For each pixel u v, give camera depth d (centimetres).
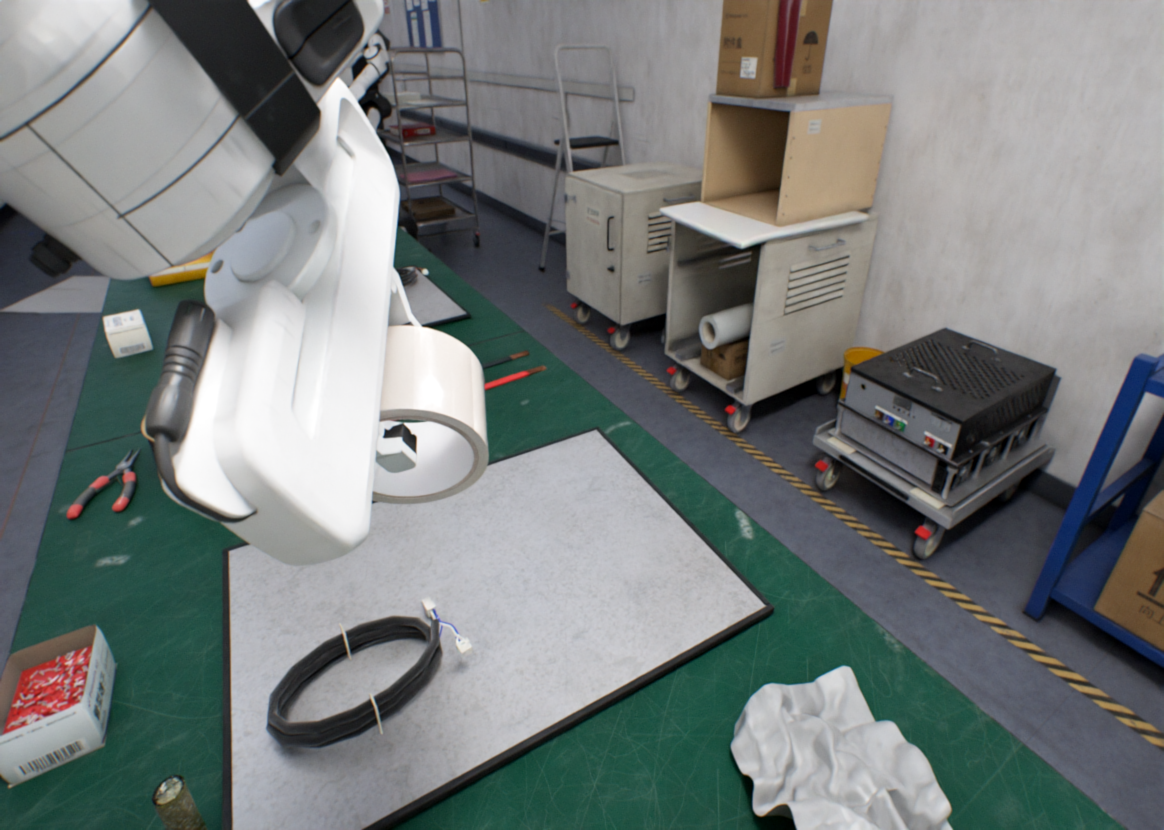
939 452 188.5
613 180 312.1
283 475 20.8
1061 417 214.5
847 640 68.7
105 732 59.8
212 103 18.0
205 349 20.2
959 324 237.8
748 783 55.6
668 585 74.5
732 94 234.2
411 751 57.3
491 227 551.8
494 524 84.1
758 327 235.1
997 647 170.5
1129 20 177.5
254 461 19.8
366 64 355.4
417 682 61.4
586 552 79.4
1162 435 184.8
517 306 389.3
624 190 291.6
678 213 245.8
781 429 266.1
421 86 721.0
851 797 52.0
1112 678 162.4
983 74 211.7
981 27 209.2
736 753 56.4
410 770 55.8
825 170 227.6
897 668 65.6
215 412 20.0
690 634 68.3
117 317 134.8
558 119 466.5
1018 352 221.7
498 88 544.1
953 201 229.5
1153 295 186.1
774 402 285.8
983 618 178.9
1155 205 181.2
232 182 19.0
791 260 231.3
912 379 201.6
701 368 274.6
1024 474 206.8
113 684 64.2
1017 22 200.2
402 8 716.9
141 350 133.2
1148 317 188.2
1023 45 200.1
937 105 226.9
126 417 110.5
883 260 259.7
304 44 19.9
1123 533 190.4
